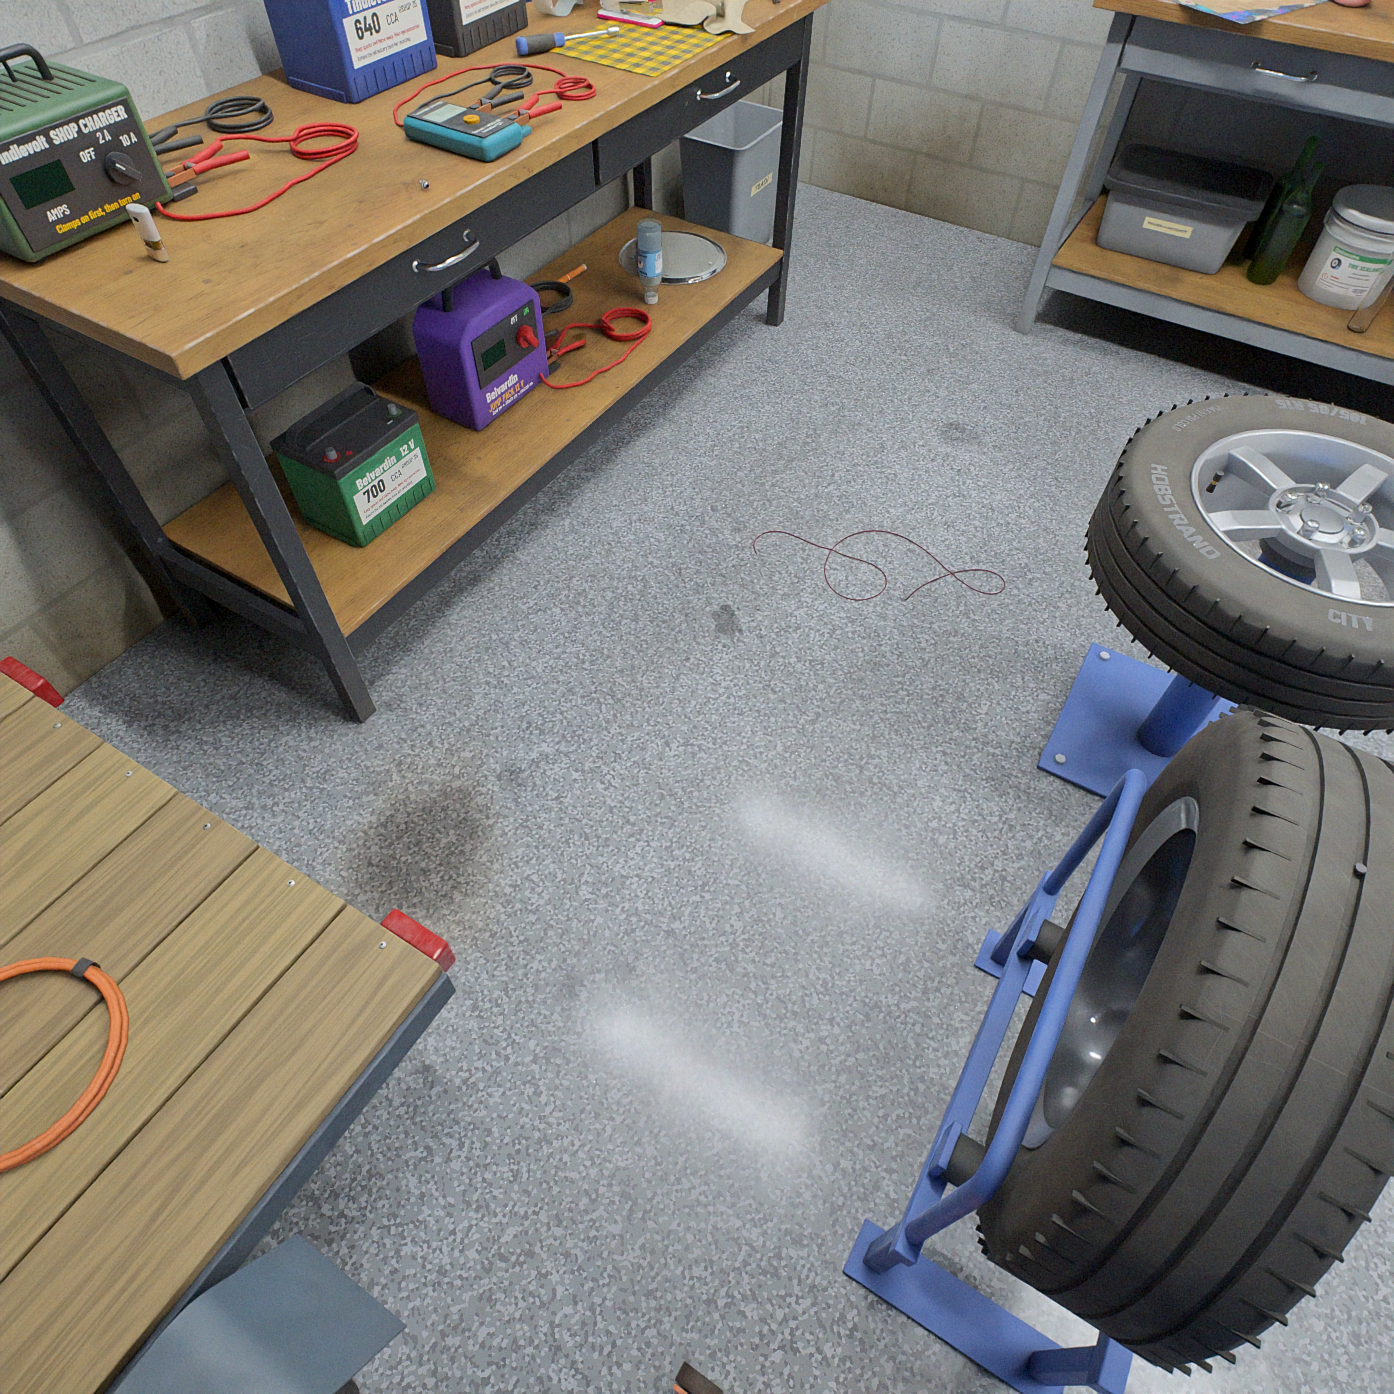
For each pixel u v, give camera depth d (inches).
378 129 62.14
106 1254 37.76
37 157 47.33
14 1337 35.97
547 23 76.21
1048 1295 32.38
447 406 82.86
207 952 45.84
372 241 52.41
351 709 73.52
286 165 58.38
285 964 45.54
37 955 45.57
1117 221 104.32
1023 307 111.14
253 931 46.57
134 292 48.43
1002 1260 32.88
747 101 117.73
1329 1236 25.11
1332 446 59.41
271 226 53.26
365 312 56.79
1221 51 85.17
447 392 81.44
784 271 108.09
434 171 58.22
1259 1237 25.91
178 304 47.76
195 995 44.48
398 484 73.74
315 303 53.35
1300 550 54.42
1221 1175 25.95
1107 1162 27.36
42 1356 35.62
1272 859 27.69
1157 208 101.32
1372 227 92.73
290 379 54.09
